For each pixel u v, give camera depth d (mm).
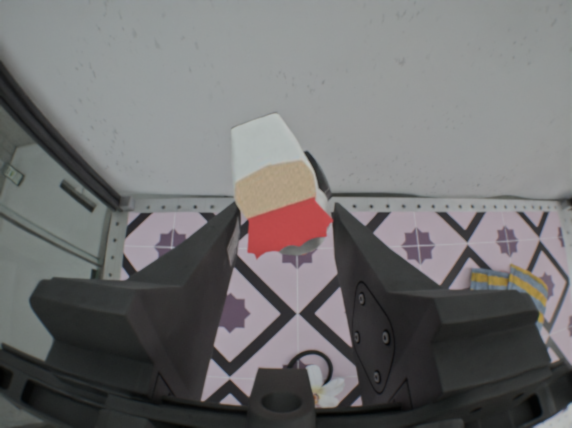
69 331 54
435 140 324
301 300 400
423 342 54
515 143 301
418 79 238
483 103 254
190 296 78
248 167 98
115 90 242
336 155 360
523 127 271
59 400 54
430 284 75
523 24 157
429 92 253
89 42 185
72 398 54
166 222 437
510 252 420
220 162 366
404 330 63
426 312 54
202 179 408
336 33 198
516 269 374
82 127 288
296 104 274
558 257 414
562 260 412
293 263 418
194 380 83
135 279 74
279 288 406
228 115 284
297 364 371
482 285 381
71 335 55
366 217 441
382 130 312
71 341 57
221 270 103
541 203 454
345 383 361
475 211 448
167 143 328
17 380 51
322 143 336
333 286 407
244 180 98
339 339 382
